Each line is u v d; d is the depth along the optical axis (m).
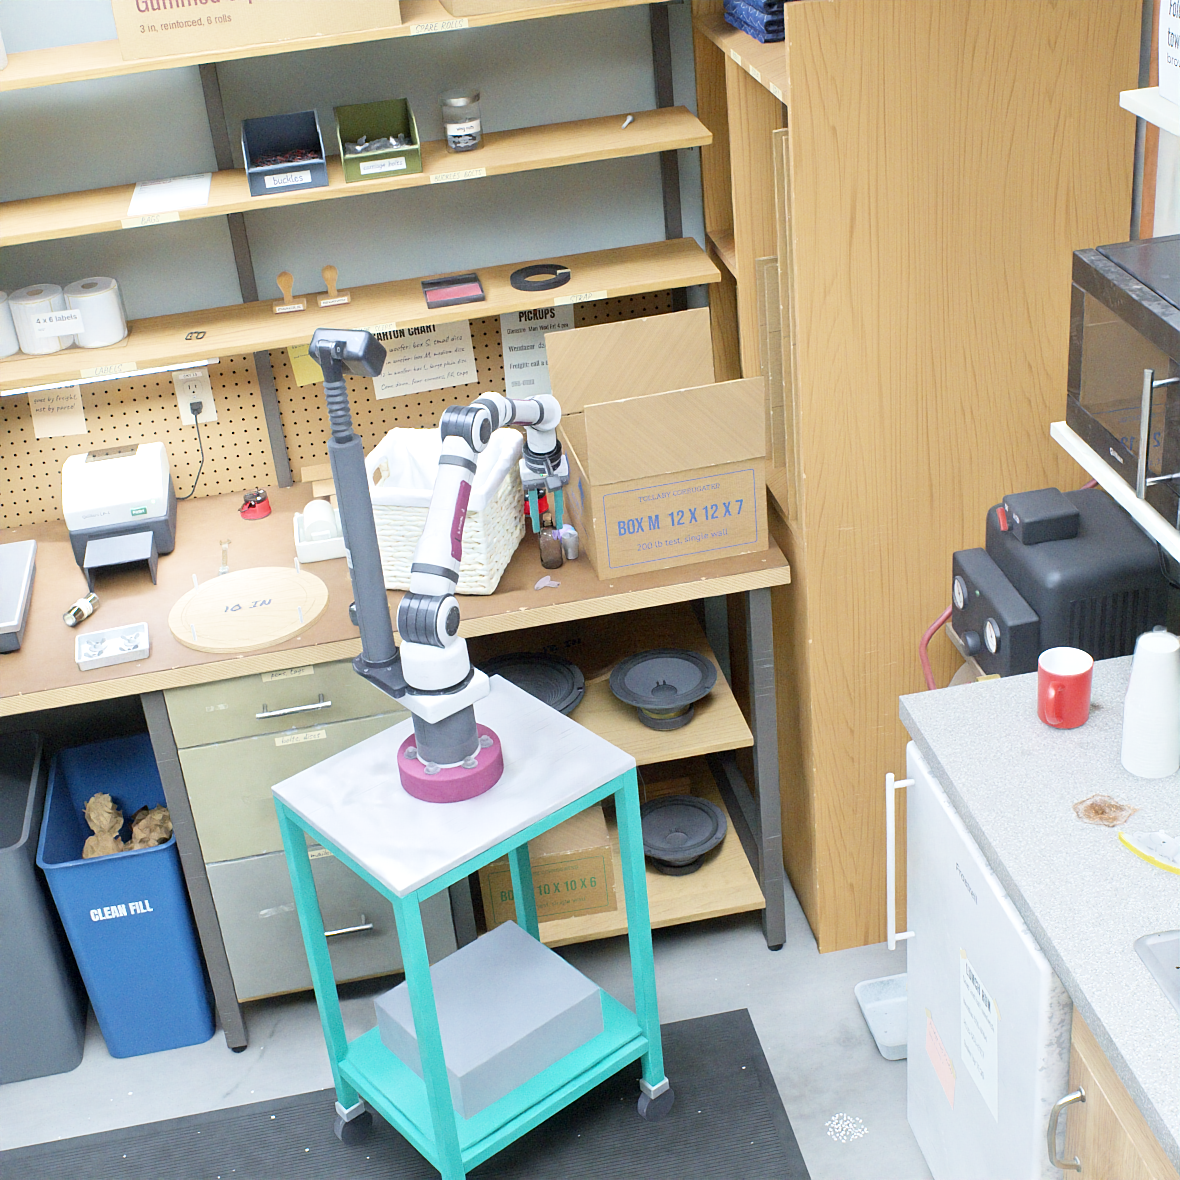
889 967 3.575
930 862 2.747
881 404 3.070
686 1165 3.178
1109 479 2.396
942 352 3.043
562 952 3.711
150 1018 3.517
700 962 3.643
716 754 4.066
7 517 3.625
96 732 3.937
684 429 3.083
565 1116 3.307
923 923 2.843
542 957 3.211
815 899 3.582
